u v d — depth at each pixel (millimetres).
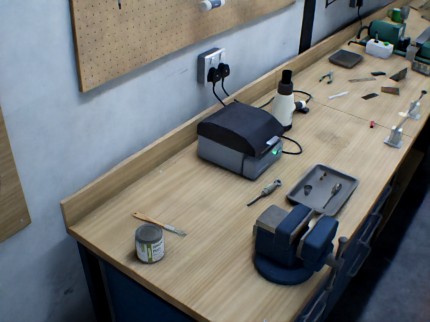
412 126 1863
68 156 1332
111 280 1441
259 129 1491
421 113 1967
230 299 1115
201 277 1170
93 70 1259
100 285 1457
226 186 1484
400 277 2332
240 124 1486
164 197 1429
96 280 1428
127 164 1423
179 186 1476
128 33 1314
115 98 1406
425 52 2495
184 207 1393
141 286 1213
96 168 1457
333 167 1592
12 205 1193
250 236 1300
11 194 1177
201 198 1431
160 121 1646
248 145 1440
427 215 2753
